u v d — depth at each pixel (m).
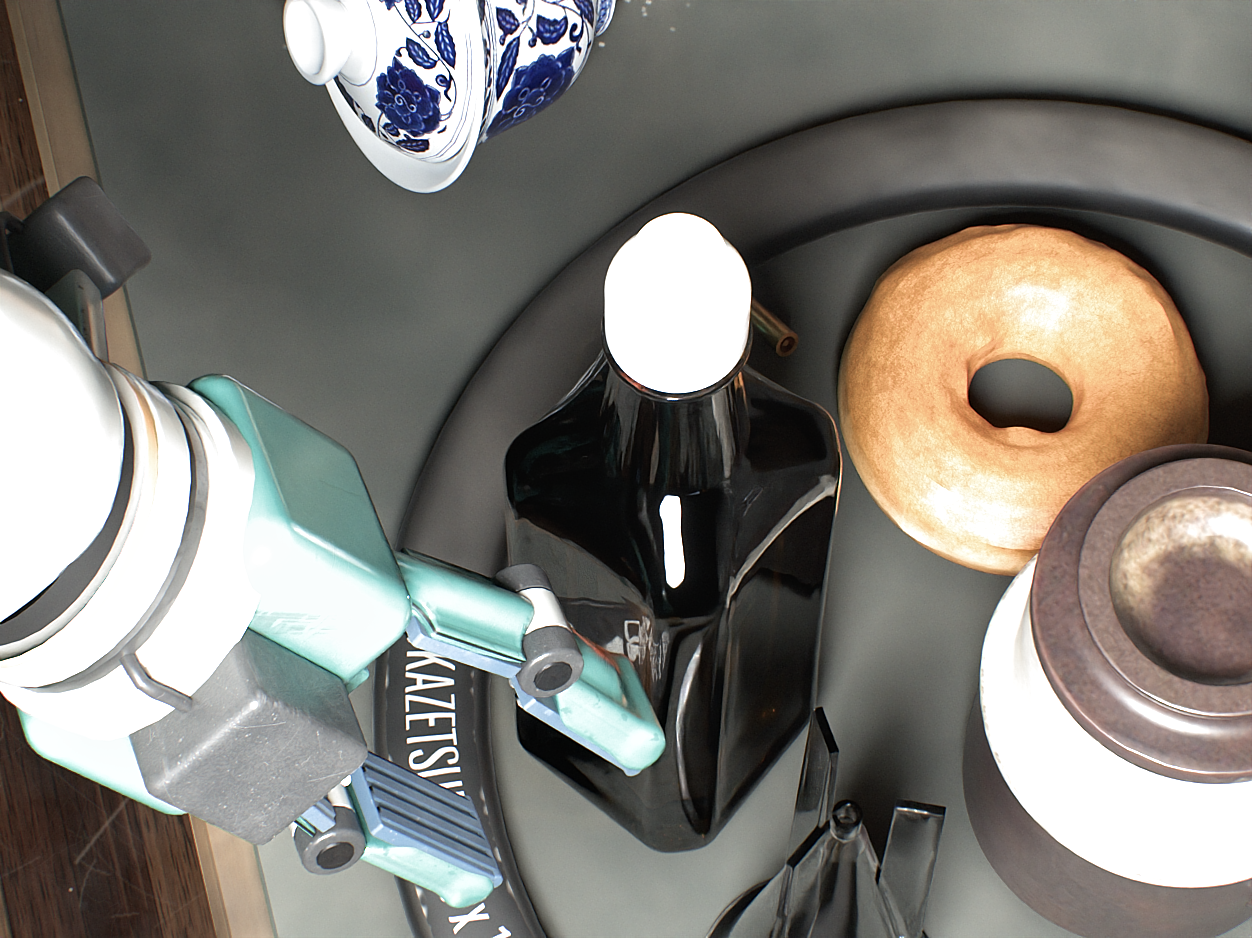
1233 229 1.036
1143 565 0.873
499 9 1.000
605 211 1.056
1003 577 1.006
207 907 1.872
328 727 0.708
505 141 1.066
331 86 1.069
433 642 0.754
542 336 1.015
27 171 2.061
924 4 1.087
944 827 0.975
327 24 1.004
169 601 0.691
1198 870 0.894
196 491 0.695
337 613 0.714
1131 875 0.893
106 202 0.787
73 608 0.687
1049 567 0.872
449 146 1.023
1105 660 0.850
